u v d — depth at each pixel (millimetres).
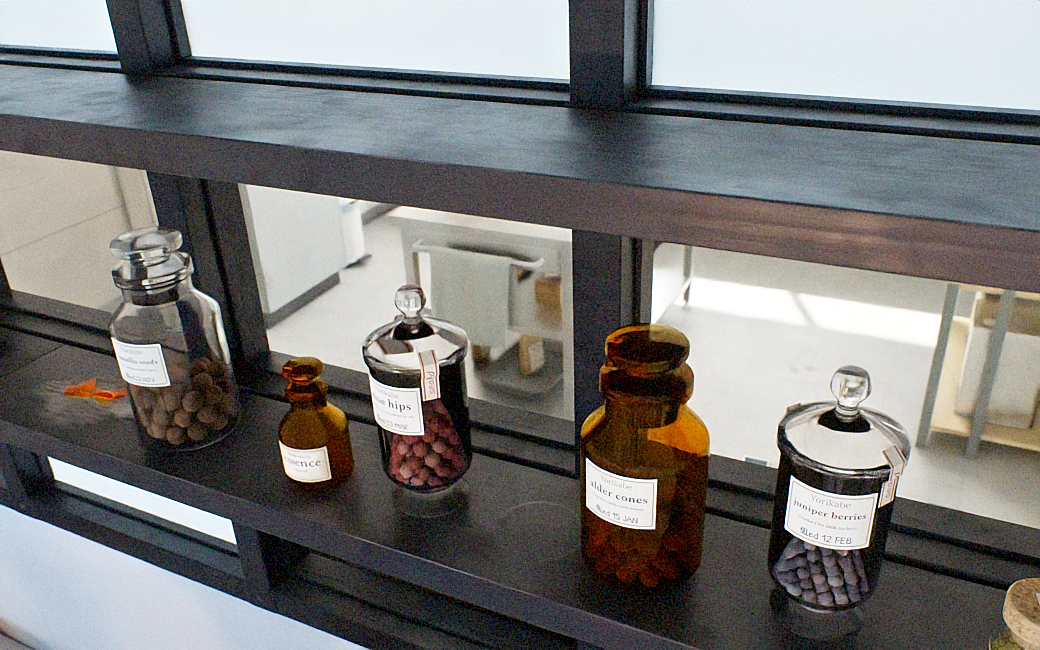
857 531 504
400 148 507
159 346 711
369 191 510
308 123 565
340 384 837
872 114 515
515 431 756
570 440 740
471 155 489
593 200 448
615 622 574
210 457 754
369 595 966
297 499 699
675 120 533
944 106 507
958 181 418
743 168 449
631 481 545
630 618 575
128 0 702
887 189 413
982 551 609
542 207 463
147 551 1073
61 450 797
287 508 690
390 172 497
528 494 692
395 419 629
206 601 1100
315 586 988
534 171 459
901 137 483
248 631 1086
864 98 530
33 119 615
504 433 762
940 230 380
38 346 948
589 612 582
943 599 576
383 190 505
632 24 547
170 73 718
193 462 749
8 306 1025
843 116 514
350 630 950
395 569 653
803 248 410
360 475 723
